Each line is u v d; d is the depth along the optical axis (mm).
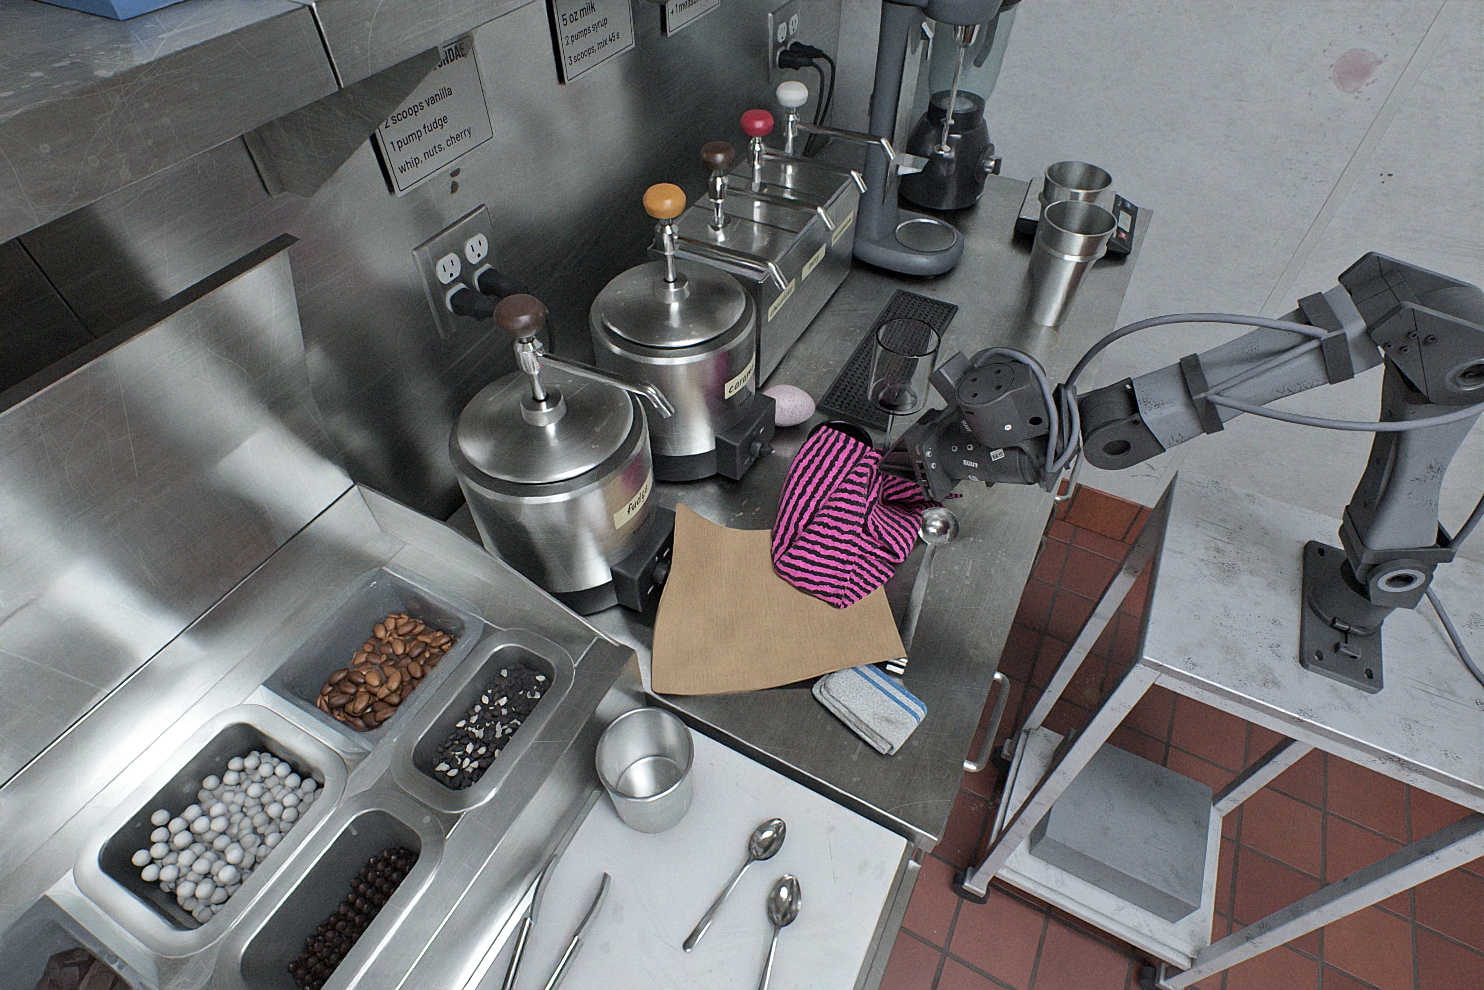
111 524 569
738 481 1041
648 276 953
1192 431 688
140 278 589
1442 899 1536
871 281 1360
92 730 633
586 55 933
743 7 1224
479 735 722
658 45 1062
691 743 694
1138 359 1766
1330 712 793
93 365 466
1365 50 1240
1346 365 611
